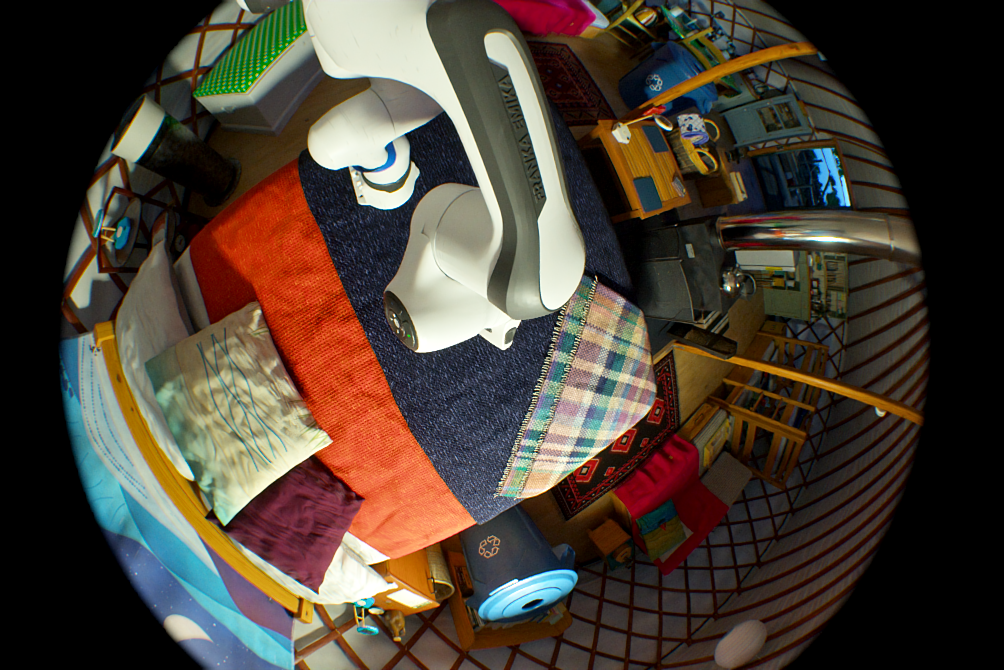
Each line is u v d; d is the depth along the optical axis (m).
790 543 0.927
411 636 0.895
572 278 0.202
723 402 2.119
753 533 1.541
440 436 0.786
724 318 2.215
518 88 0.101
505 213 0.152
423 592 0.942
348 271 0.630
